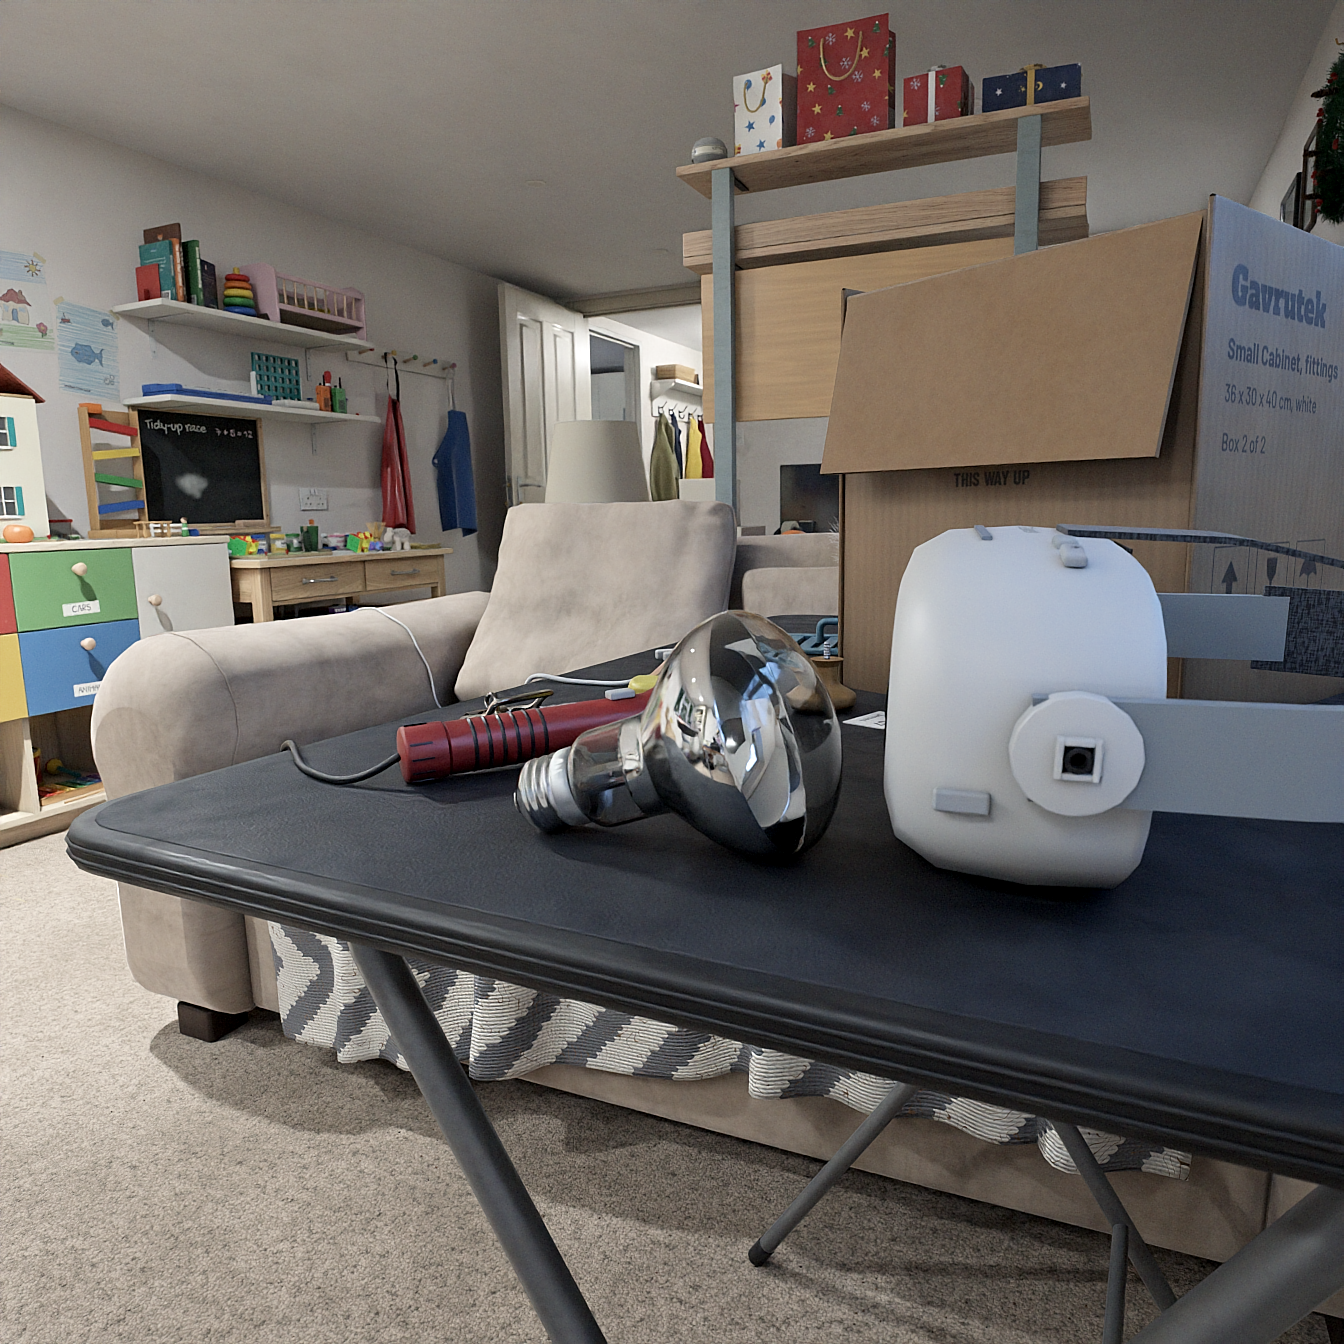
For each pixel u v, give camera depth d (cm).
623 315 609.2
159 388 317.3
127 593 275.9
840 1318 100.7
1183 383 41.0
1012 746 22.9
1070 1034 19.7
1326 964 22.4
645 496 231.6
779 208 398.1
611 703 42.3
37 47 247.4
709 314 205.0
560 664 180.8
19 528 250.2
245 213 361.0
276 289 347.8
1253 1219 96.0
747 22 244.6
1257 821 32.6
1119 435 41.3
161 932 149.1
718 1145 129.3
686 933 24.9
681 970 23.1
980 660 23.8
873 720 49.2
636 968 23.4
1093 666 23.1
